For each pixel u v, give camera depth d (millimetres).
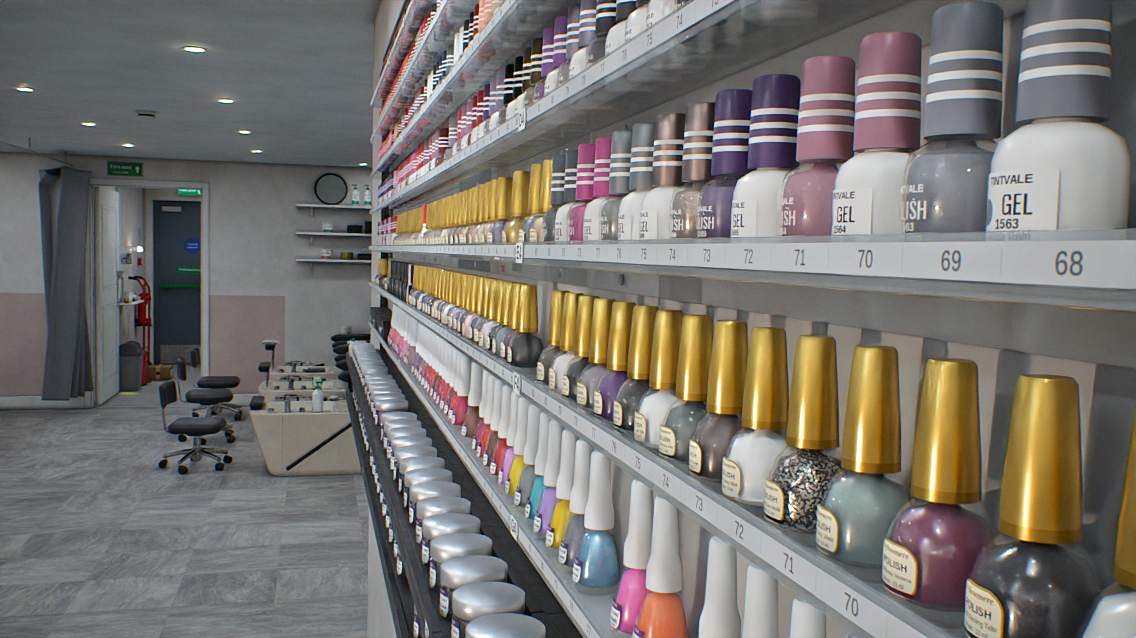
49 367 8656
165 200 12467
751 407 374
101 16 3495
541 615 759
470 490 1157
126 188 11226
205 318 9458
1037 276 201
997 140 289
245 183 9475
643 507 520
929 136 266
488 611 726
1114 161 220
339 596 4432
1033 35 229
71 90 5230
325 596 4429
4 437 7835
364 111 5757
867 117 297
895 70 293
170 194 12425
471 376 1055
